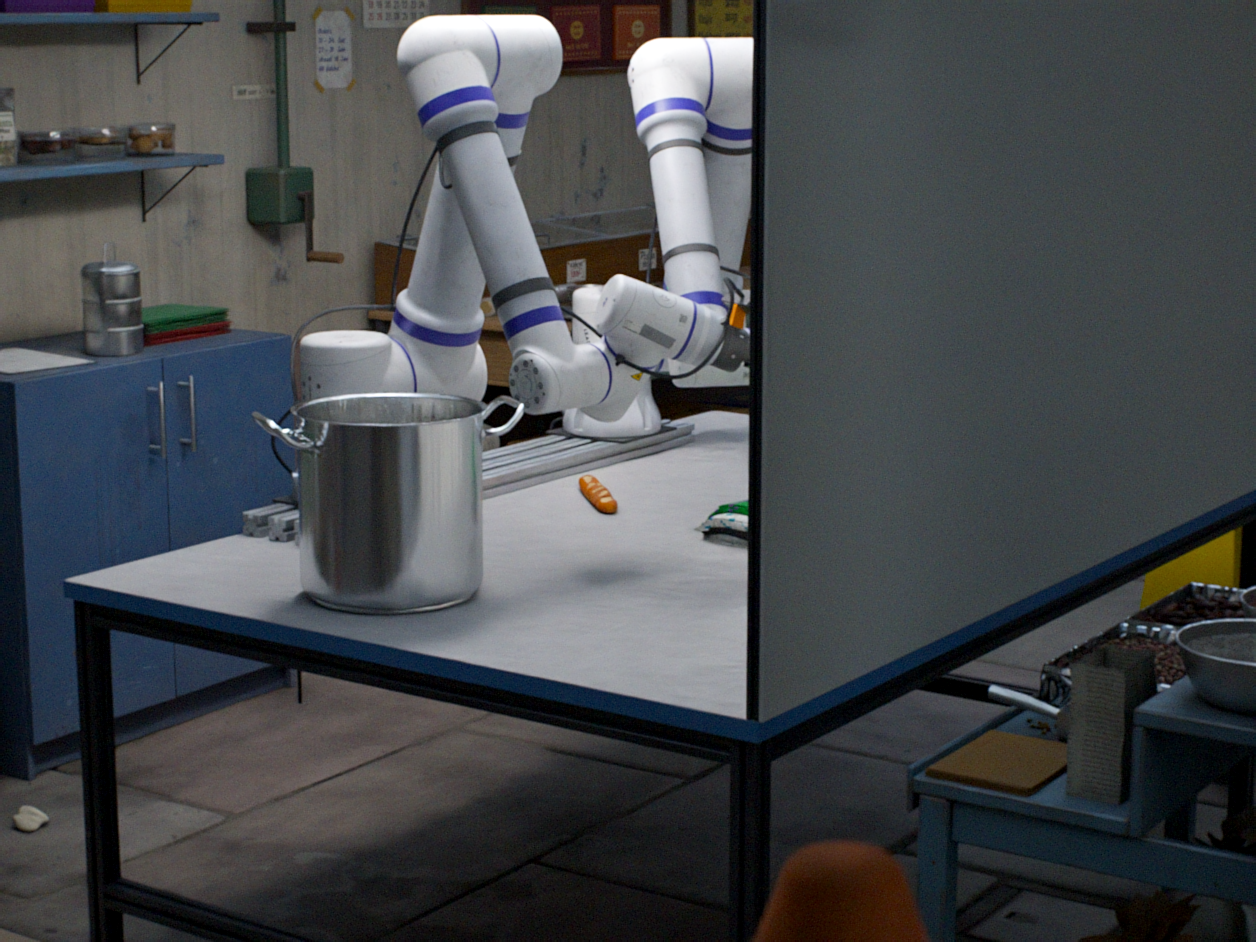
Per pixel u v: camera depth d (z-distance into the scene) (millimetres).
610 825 4679
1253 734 2682
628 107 7315
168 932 4144
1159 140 3806
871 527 3142
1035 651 5933
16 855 4516
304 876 4410
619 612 3497
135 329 5121
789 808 4777
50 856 4510
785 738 3065
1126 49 3657
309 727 5318
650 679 3152
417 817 4729
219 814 4759
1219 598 3604
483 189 3724
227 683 5459
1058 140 3489
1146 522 3946
